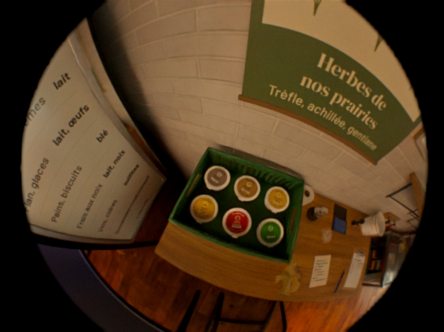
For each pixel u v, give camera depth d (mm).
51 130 99
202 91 319
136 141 485
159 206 859
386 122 110
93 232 293
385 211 286
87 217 268
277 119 303
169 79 311
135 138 472
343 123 199
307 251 356
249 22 123
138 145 474
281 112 269
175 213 342
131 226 552
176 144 674
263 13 99
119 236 458
